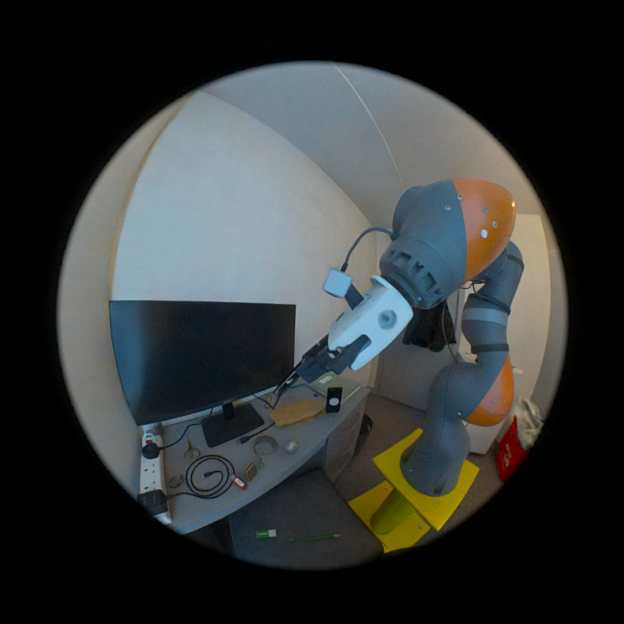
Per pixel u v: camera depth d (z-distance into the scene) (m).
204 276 0.448
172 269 0.363
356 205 1.239
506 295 0.202
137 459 0.180
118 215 0.191
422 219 0.118
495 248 0.083
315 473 0.448
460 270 0.104
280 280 0.701
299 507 0.293
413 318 1.402
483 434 0.565
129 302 0.206
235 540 0.138
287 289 0.739
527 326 0.605
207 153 0.332
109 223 0.162
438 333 1.070
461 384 0.251
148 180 0.224
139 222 0.251
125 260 0.245
